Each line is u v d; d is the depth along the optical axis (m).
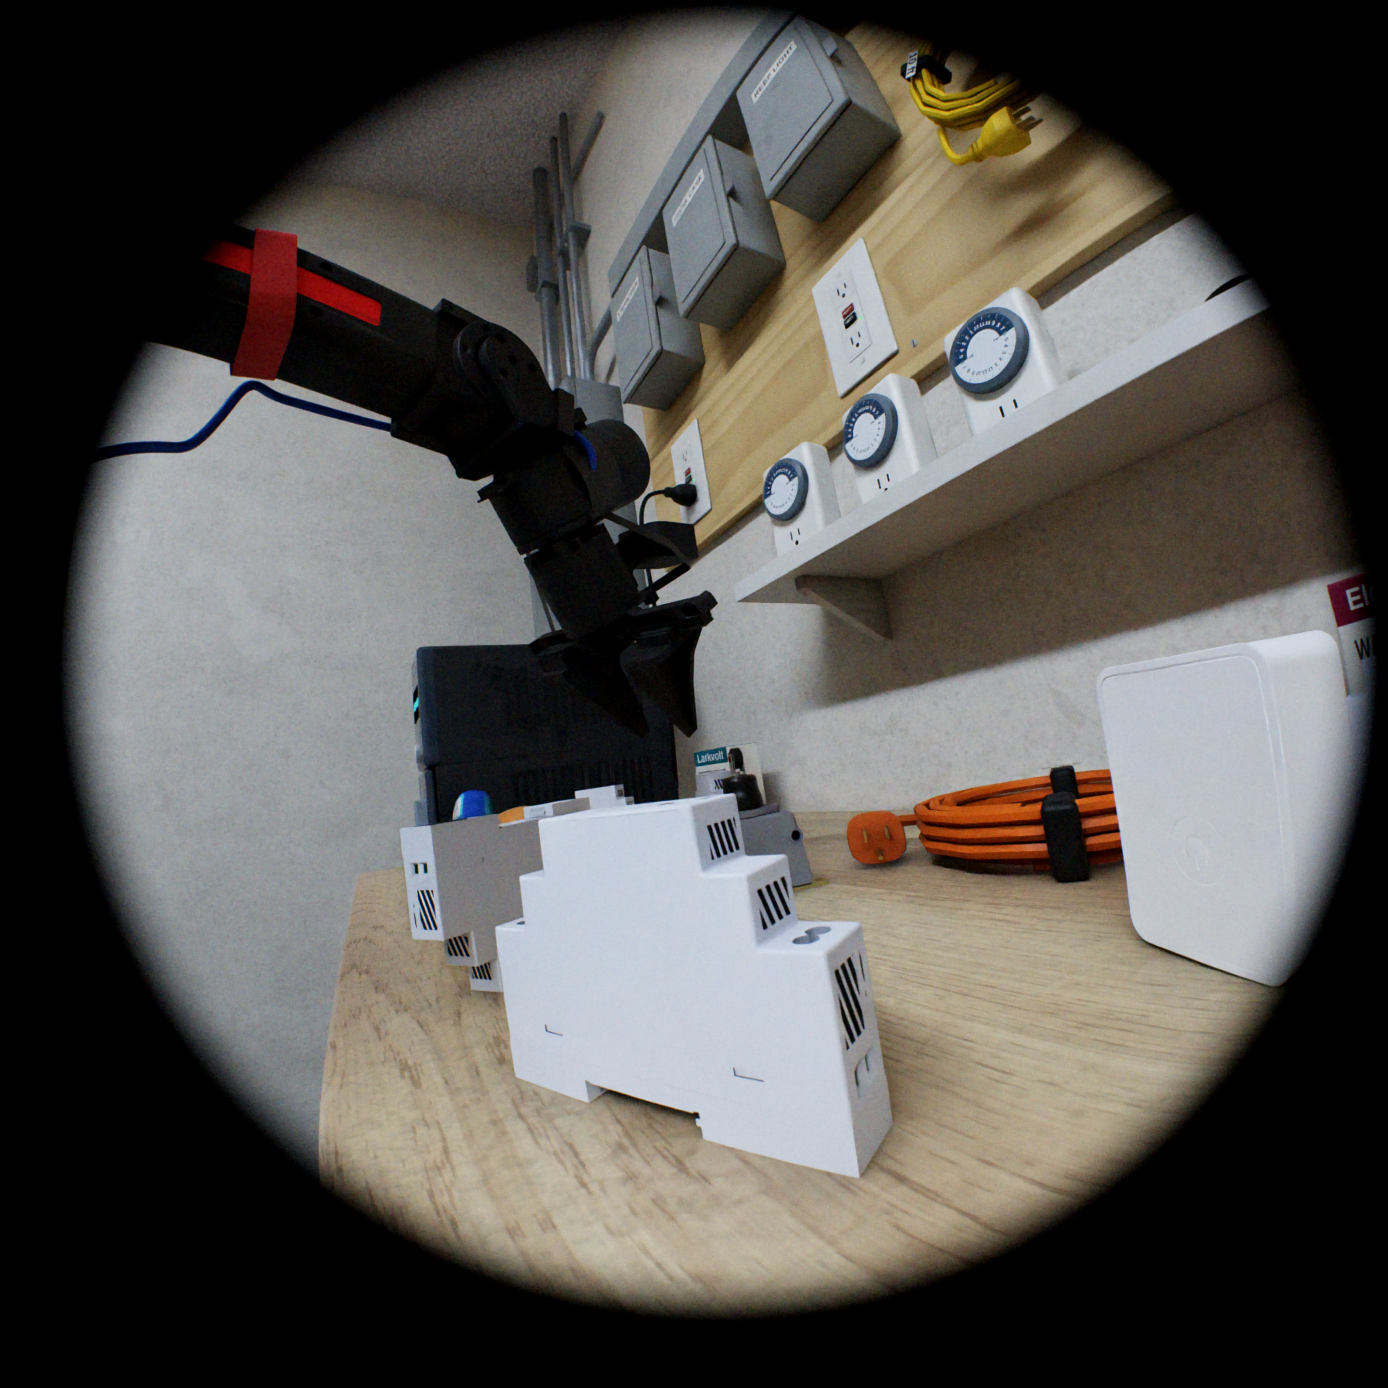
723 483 0.815
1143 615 0.392
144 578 1.016
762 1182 0.093
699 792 0.458
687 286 0.722
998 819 0.267
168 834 0.953
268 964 0.995
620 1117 0.121
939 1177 0.086
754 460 0.751
